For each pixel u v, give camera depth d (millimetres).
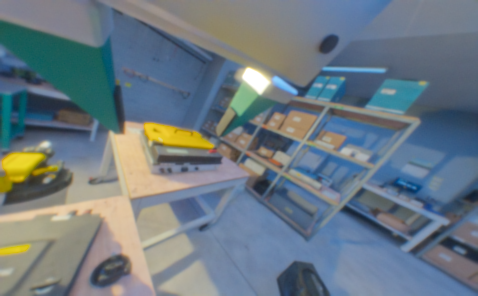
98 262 274
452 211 2041
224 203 1057
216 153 854
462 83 1592
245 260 1031
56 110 1881
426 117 2334
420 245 2024
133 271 281
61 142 1593
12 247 216
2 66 1443
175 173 676
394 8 1119
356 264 1384
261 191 1939
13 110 1409
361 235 1984
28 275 197
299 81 53
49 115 1594
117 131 69
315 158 2939
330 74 2526
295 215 1604
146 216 1094
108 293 239
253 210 1681
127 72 2158
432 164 2227
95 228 293
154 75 2418
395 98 1188
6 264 197
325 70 2456
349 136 3008
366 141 2813
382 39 1439
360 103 2955
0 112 1349
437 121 2251
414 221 2264
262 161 1945
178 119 3198
